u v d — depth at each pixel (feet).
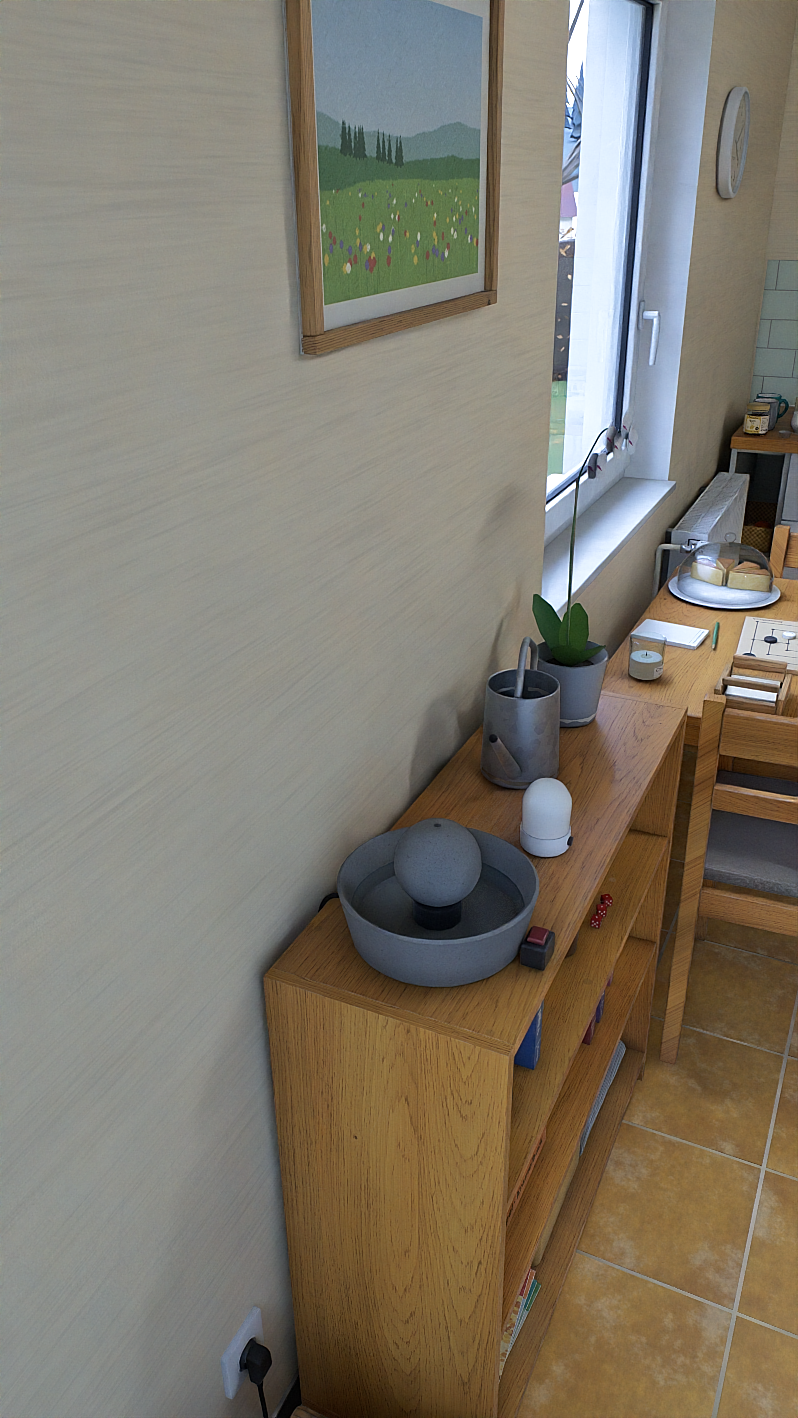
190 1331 4.141
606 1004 6.195
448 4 4.036
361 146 3.645
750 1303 5.782
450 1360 4.512
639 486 9.435
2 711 2.627
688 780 10.781
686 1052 7.442
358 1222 4.392
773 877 6.705
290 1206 4.557
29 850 2.808
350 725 4.465
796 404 11.804
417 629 4.937
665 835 6.343
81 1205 3.318
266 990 4.038
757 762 8.323
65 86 2.451
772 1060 7.362
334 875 4.593
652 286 9.000
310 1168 4.383
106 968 3.212
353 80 3.522
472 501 5.280
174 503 3.103
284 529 3.692
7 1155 2.951
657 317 8.823
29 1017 2.930
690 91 8.299
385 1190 4.226
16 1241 3.056
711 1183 6.474
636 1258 6.033
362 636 4.415
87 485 2.757
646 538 9.226
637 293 8.743
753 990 7.996
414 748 5.173
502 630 6.078
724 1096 7.082
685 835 9.885
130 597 2.998
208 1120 3.965
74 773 2.916
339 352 3.816
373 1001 3.880
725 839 7.076
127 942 3.287
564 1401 5.336
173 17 2.732
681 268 8.845
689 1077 7.236
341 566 4.130
